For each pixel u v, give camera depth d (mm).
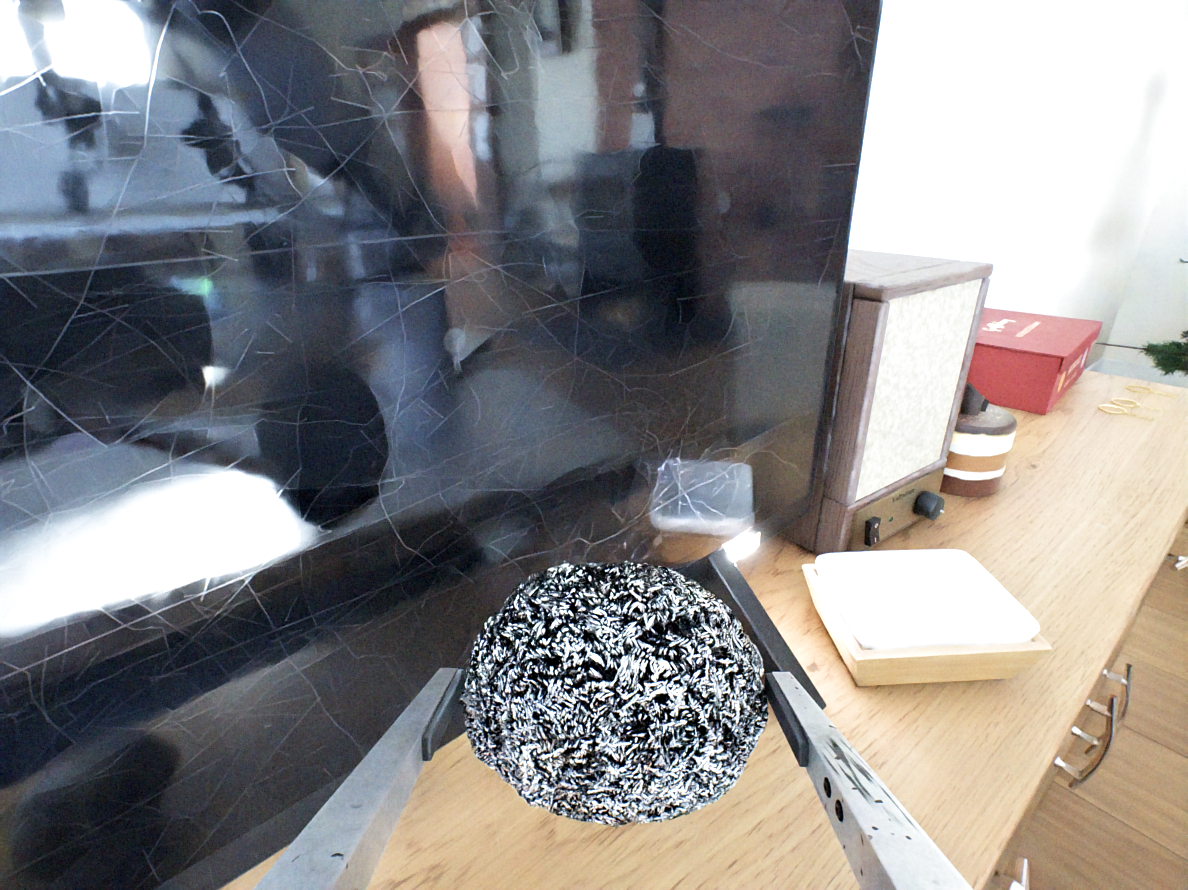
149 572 188
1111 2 1327
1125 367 2393
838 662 415
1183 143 2102
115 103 151
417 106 197
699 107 276
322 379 204
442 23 194
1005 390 816
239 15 161
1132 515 572
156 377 174
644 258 282
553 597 146
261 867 302
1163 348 1708
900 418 485
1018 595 473
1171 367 1590
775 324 369
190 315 175
